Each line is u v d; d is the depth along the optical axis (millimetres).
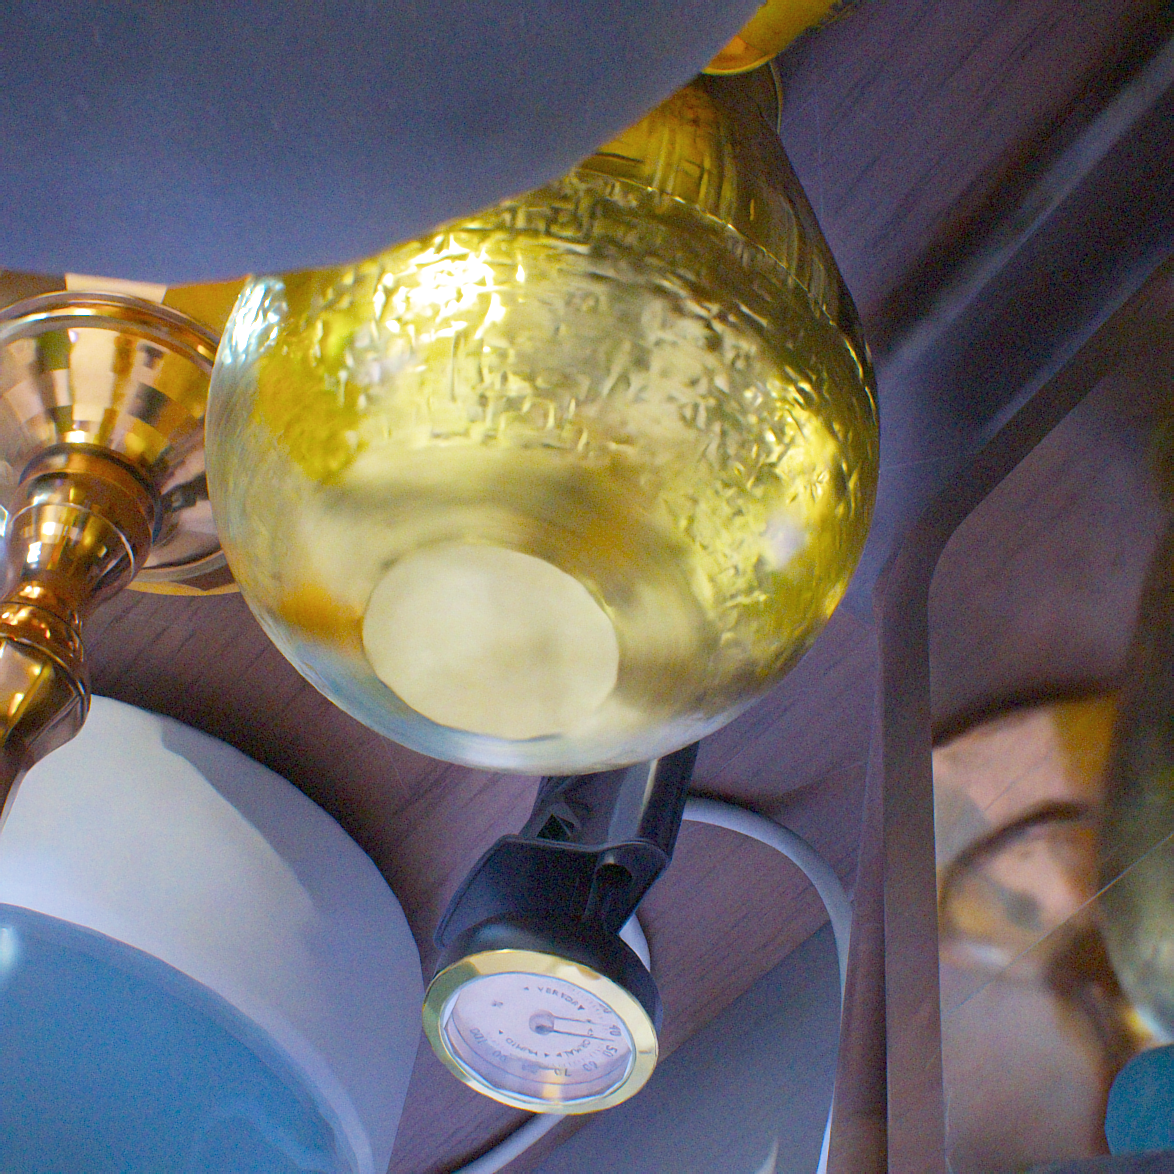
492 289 397
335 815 658
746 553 406
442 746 429
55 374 550
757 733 621
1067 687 447
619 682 411
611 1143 774
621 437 395
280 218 119
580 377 394
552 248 399
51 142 111
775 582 412
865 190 528
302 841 629
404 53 110
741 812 632
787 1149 681
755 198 423
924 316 525
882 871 501
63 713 509
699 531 401
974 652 479
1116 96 491
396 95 112
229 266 125
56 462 546
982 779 458
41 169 113
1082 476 472
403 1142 732
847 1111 464
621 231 402
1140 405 465
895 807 482
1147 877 404
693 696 419
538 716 417
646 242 403
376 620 410
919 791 477
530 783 641
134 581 613
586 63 117
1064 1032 406
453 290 398
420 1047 707
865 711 612
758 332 405
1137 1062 239
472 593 404
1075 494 471
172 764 620
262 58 108
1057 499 476
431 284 399
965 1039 429
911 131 518
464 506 396
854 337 427
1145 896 403
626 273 399
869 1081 466
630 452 395
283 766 650
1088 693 440
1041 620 463
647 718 419
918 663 498
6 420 557
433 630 410
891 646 510
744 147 442
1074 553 463
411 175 119
